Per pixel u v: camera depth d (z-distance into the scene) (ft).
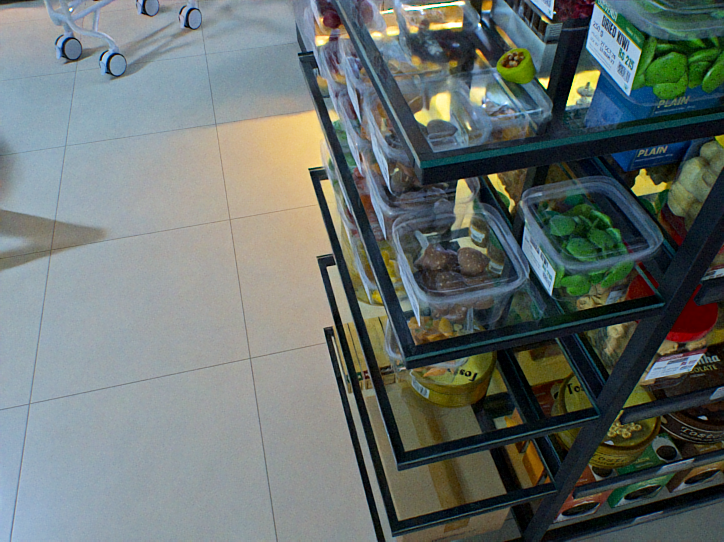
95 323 5.981
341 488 4.833
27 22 10.376
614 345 2.855
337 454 5.027
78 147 7.944
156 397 5.411
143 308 6.101
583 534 4.193
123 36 9.993
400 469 2.679
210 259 6.549
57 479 4.912
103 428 5.213
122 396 5.422
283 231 6.828
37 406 5.365
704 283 2.115
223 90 8.837
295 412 5.293
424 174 1.452
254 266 6.471
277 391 5.437
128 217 7.017
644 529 4.591
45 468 4.976
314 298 6.162
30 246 6.717
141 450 5.072
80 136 8.109
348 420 4.762
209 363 5.648
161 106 8.573
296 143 7.943
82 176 7.536
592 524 4.201
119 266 6.496
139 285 6.310
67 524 4.669
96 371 5.604
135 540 4.582
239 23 10.253
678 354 2.591
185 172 7.564
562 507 3.953
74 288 6.293
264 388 5.460
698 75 1.579
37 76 9.168
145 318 6.015
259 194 7.263
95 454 5.053
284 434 5.154
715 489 4.355
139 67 9.310
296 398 5.387
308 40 8.568
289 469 4.944
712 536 4.550
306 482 4.869
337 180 3.726
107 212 7.080
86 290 6.272
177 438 5.141
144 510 4.734
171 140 8.022
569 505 3.955
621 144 1.538
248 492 4.820
